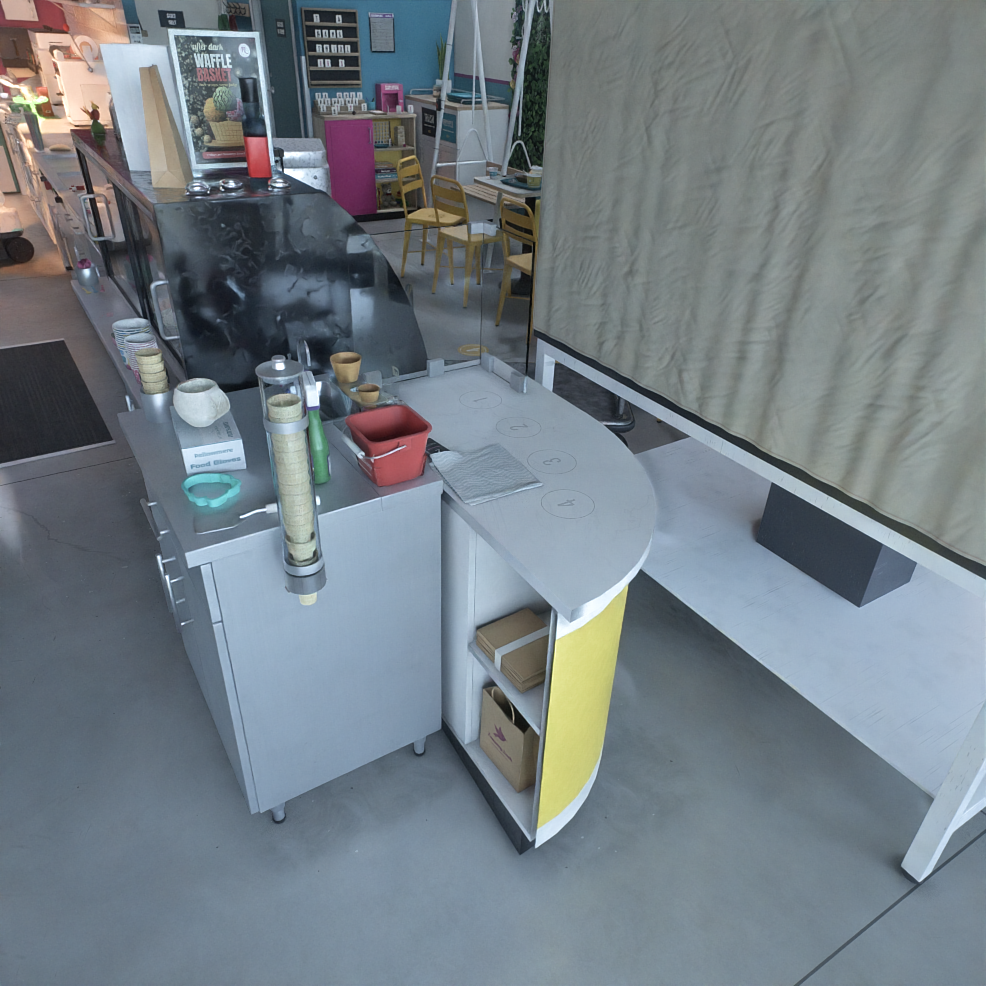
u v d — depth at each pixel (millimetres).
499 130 6923
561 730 1629
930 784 1834
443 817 1975
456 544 1736
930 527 1573
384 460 1575
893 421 1579
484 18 6882
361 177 7174
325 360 2128
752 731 2247
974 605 2402
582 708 1656
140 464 1698
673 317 2018
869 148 1478
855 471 1678
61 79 5495
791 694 2376
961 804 1705
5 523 3018
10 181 7759
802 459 1793
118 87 1939
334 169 7011
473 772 2060
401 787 2047
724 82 1707
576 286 2319
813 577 2485
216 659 1621
